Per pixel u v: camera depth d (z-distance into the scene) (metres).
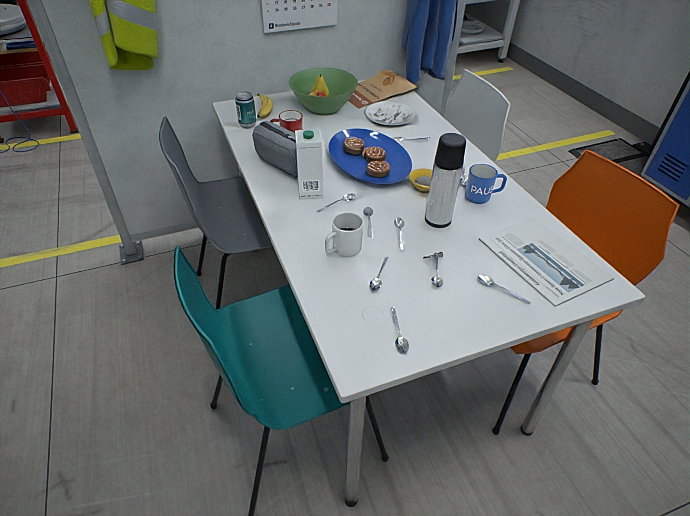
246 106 1.759
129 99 1.926
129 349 1.986
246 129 1.816
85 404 1.810
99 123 1.943
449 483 1.620
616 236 1.589
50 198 2.702
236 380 1.328
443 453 1.692
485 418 1.789
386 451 1.694
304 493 1.590
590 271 1.288
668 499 1.603
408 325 1.156
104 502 1.567
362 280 1.261
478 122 2.048
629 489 1.622
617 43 3.256
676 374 1.943
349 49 2.120
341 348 1.105
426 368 1.071
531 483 1.626
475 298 1.222
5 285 2.232
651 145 3.109
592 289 1.250
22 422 1.759
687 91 2.403
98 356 1.961
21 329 2.054
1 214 2.595
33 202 2.674
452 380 1.902
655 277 2.329
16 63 3.317
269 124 1.605
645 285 2.290
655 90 3.091
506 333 1.144
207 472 1.635
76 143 3.119
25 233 2.490
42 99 3.103
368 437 1.729
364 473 1.638
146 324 2.079
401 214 1.462
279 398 1.320
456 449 1.703
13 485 1.604
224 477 1.624
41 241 2.448
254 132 1.597
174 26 1.822
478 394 1.860
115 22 1.619
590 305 1.211
